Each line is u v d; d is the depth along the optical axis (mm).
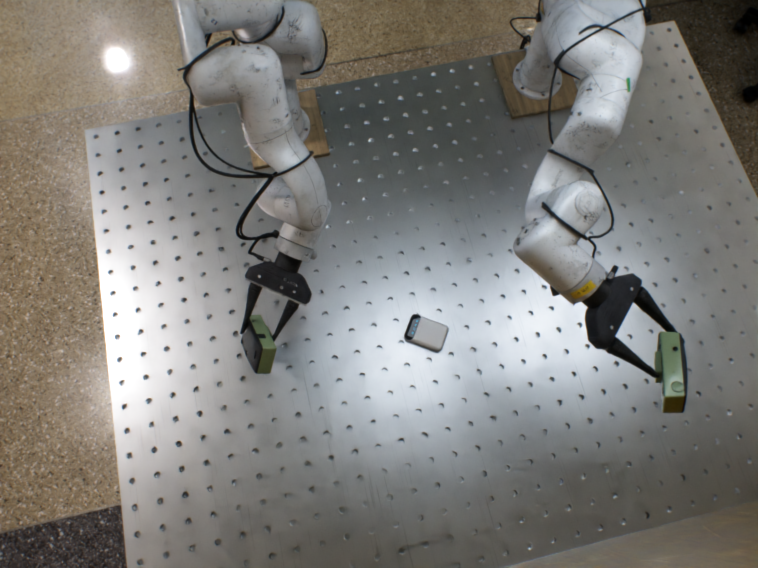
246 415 1318
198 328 1375
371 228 1464
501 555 1243
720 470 1307
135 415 1312
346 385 1343
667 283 1439
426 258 1443
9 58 2494
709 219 1494
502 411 1334
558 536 1257
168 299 1395
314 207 1104
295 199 1074
